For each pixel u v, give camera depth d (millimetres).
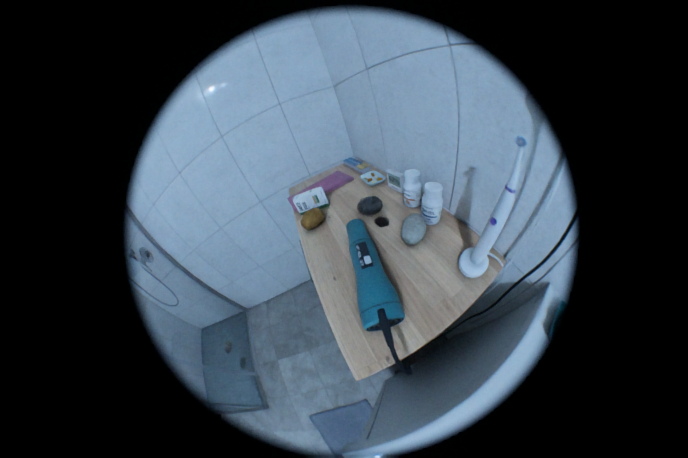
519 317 161
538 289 150
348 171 675
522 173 140
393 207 436
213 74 236
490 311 321
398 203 443
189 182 467
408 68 205
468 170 255
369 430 118
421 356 687
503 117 120
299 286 1259
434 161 337
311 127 619
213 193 572
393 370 674
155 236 443
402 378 422
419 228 323
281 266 1061
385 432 97
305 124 598
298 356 842
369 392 601
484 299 341
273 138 576
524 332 104
